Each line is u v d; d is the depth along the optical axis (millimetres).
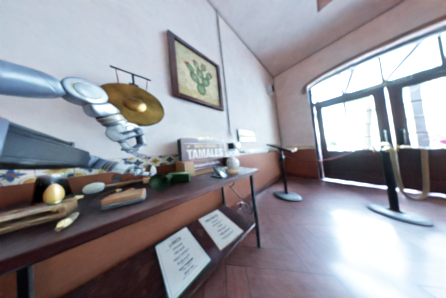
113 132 255
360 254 621
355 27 1521
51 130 428
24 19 412
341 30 1551
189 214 789
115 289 400
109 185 453
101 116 231
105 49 562
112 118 242
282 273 550
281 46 1746
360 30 1511
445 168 1175
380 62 1468
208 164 800
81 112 486
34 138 161
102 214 264
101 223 229
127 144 292
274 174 2007
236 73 1431
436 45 1195
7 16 389
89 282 427
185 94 821
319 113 1963
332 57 1740
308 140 2055
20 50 400
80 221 240
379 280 500
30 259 170
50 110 431
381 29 1383
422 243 665
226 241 579
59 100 448
